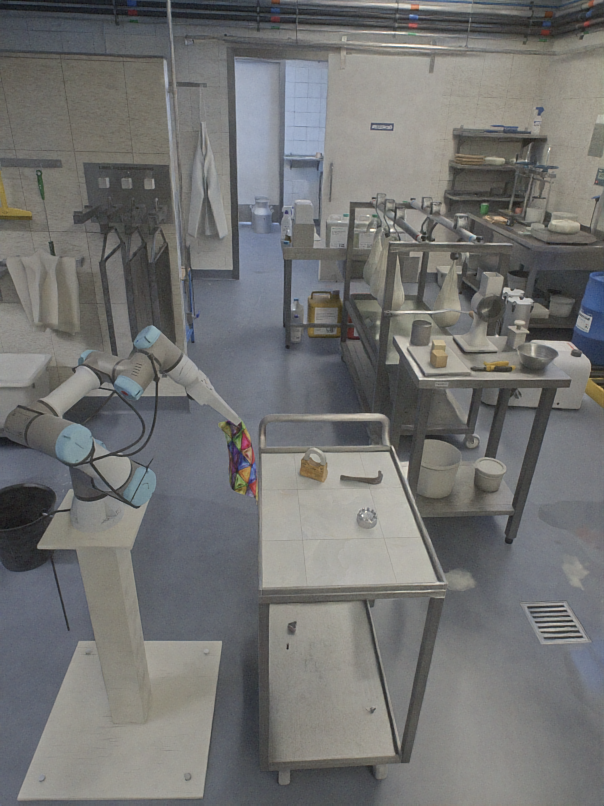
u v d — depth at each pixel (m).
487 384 2.088
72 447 1.041
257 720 1.761
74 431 1.038
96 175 2.835
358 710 1.646
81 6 4.999
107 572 1.423
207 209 5.811
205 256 6.124
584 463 3.143
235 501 2.740
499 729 1.760
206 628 2.066
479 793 1.591
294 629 1.876
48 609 2.120
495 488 2.536
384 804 1.558
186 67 5.277
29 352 3.261
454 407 3.331
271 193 9.224
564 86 5.209
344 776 1.620
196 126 5.518
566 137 5.180
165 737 1.692
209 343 4.563
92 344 3.265
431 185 5.940
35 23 5.034
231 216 5.941
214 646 1.984
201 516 2.631
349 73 5.348
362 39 5.270
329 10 5.088
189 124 5.505
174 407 3.497
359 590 1.206
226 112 5.478
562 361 3.563
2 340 3.215
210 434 3.293
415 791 1.590
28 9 4.926
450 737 1.732
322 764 1.509
